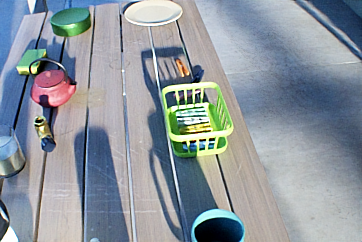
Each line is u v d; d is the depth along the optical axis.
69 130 0.904
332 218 1.526
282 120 1.990
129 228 0.701
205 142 0.842
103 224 0.708
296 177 1.703
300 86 2.204
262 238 0.674
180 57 1.123
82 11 1.286
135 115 0.937
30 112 0.959
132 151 0.848
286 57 2.436
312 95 2.139
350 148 1.821
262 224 0.697
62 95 0.946
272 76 2.283
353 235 1.456
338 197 1.605
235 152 0.836
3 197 0.756
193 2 1.403
